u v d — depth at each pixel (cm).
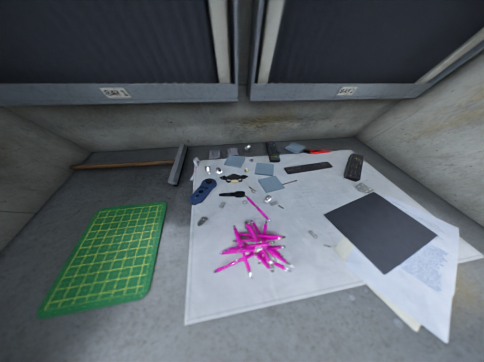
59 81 24.6
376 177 44.6
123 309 21.9
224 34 21.3
